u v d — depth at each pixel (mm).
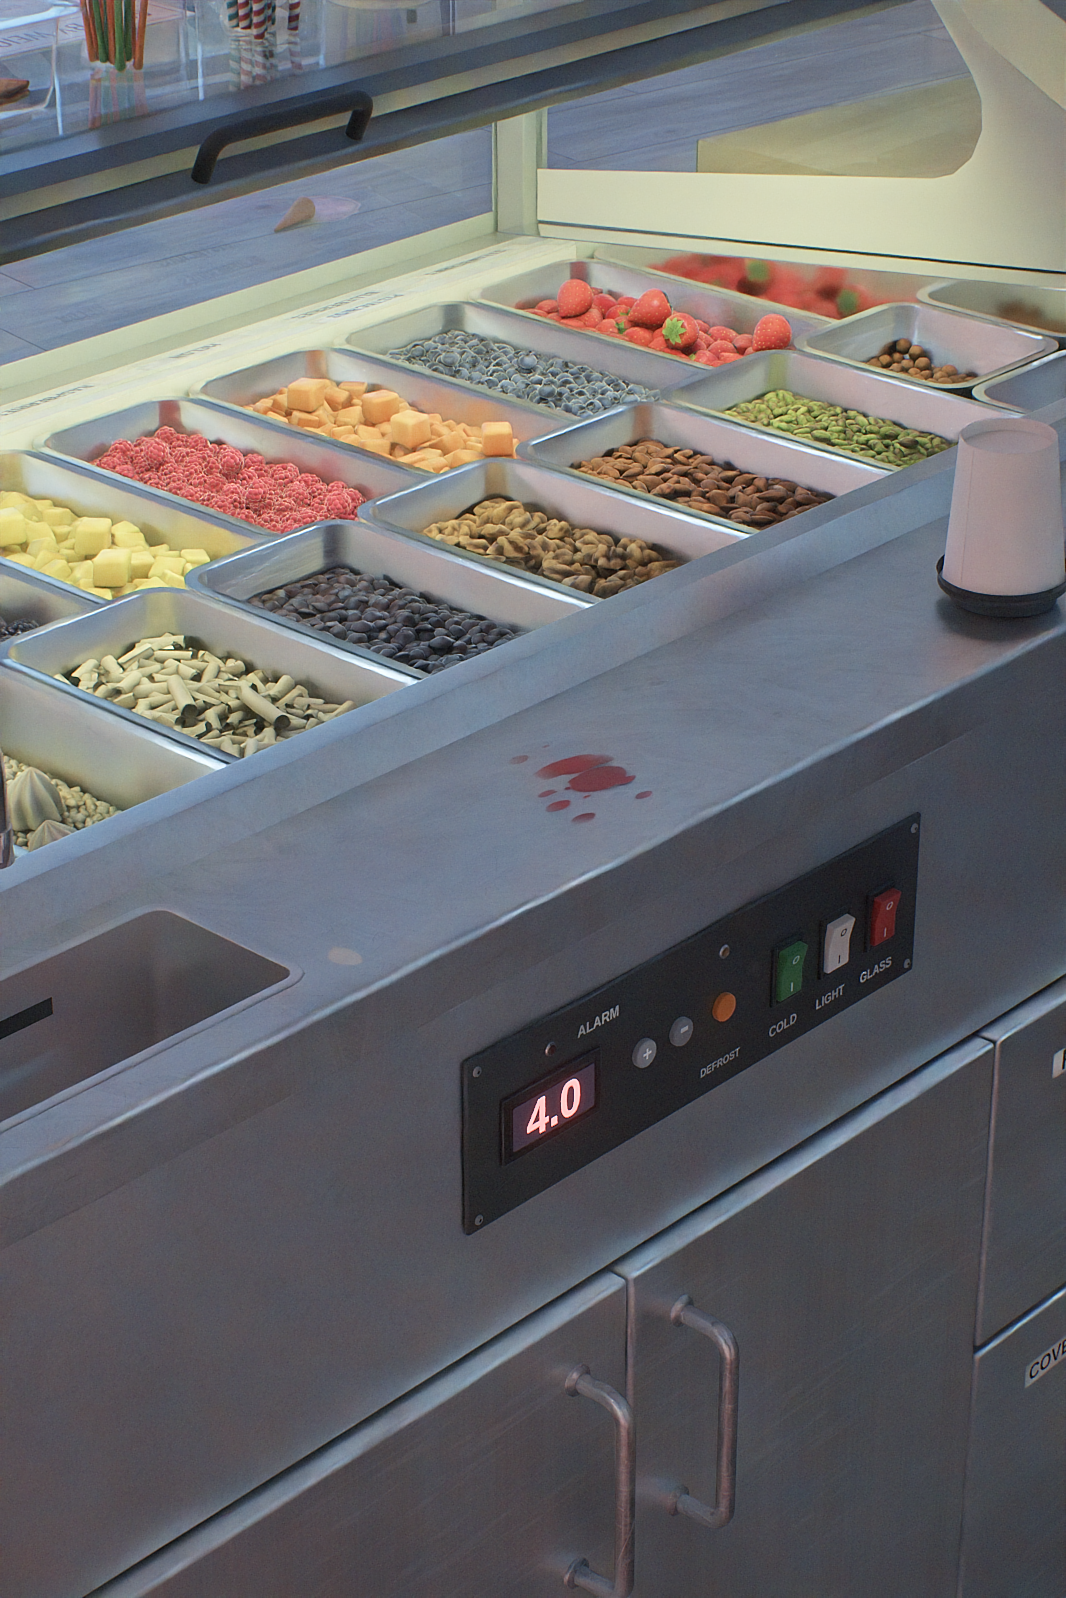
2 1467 1604
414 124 2299
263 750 1908
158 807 1844
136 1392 1661
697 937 1896
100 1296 1619
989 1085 2177
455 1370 1853
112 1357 1639
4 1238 1535
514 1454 1899
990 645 2045
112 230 2124
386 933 1724
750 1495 2111
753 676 2006
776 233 3003
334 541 2417
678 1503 2038
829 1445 2167
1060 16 2694
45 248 2087
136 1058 1611
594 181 3133
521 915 1749
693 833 1842
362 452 2653
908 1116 2112
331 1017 1660
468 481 2513
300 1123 1691
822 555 2150
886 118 3120
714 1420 2050
